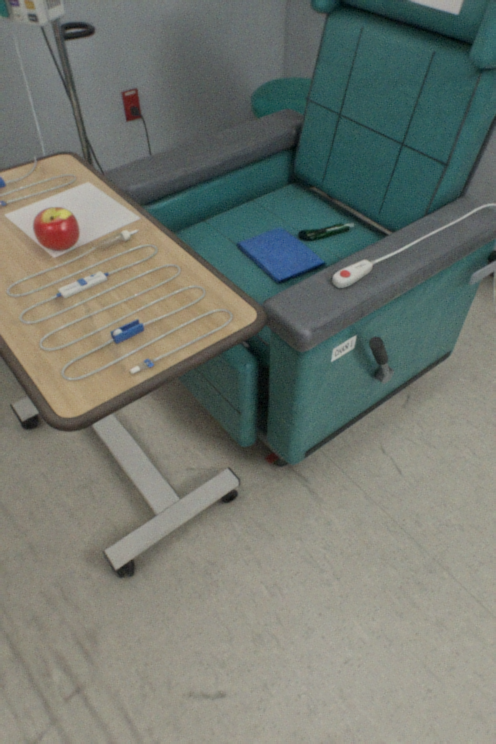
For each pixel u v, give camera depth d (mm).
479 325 2015
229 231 1541
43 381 826
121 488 1558
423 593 1361
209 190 1561
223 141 1563
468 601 1348
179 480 1575
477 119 1232
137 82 2212
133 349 872
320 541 1451
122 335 876
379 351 1162
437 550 1435
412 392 1798
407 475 1586
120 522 1488
